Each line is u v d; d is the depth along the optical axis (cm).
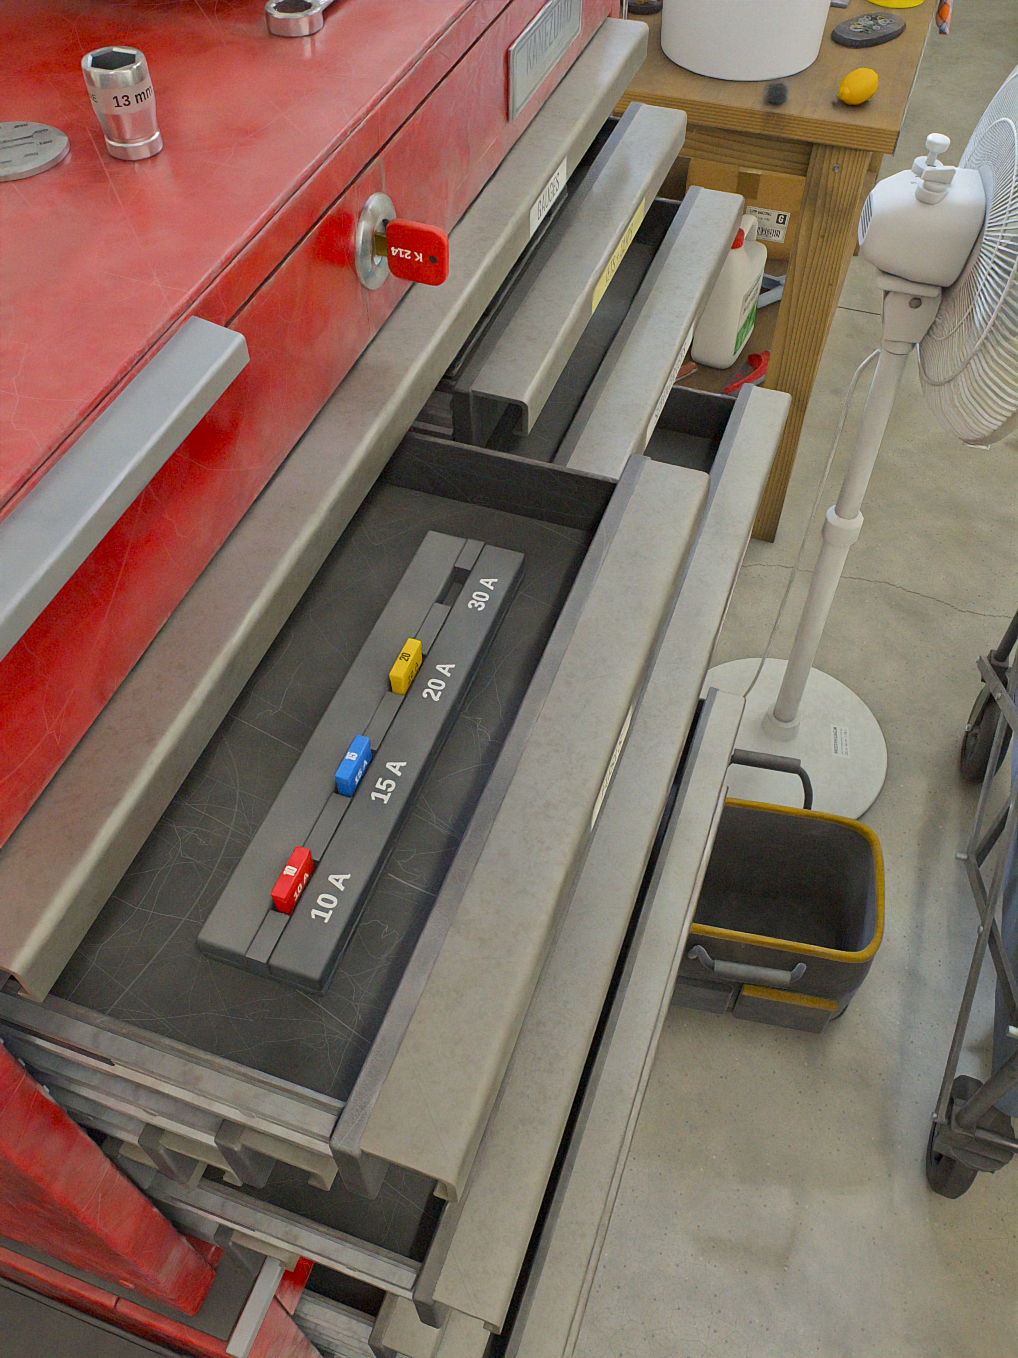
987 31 407.9
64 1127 37.4
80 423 28.8
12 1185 39.6
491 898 34.4
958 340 126.4
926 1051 172.8
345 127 38.0
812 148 179.1
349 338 42.7
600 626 41.4
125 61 35.5
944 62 391.8
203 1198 47.4
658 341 60.1
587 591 42.5
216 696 34.6
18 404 28.6
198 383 30.6
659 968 87.7
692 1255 155.0
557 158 54.5
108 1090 36.4
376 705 42.0
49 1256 56.9
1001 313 117.8
